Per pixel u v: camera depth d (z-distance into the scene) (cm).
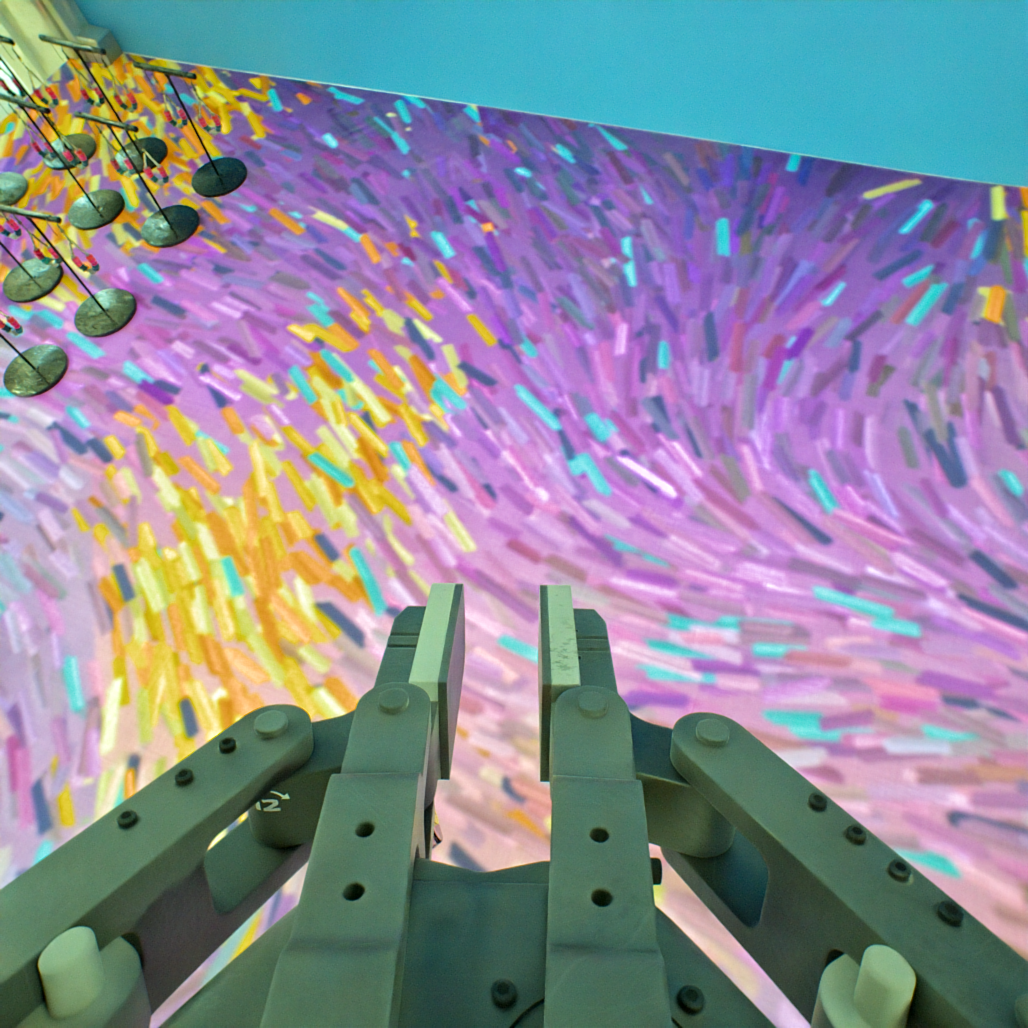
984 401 56.2
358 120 81.1
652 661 49.4
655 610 51.1
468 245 70.1
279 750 11.6
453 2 71.4
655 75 70.0
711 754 11.6
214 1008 8.2
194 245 74.2
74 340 69.6
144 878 9.8
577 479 56.7
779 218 67.5
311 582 54.9
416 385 62.8
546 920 9.2
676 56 67.8
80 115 66.5
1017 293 60.7
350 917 8.5
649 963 7.8
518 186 73.2
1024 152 63.9
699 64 67.6
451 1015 8.1
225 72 88.5
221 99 85.9
